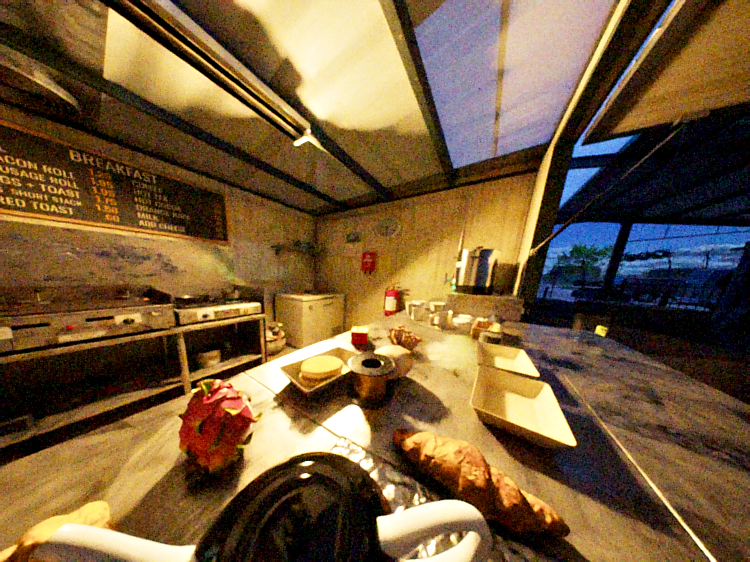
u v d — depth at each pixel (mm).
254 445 237
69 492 182
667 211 6619
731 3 379
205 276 1709
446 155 1250
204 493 185
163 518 165
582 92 592
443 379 406
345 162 1323
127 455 219
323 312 2231
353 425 274
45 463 207
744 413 331
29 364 1091
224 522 106
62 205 1088
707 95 557
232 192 1779
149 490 185
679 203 6008
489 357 526
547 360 522
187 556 104
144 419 271
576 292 8084
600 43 609
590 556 151
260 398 325
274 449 233
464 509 107
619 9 517
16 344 765
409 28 630
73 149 1088
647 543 160
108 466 206
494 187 1497
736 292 3811
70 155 1084
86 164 1129
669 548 158
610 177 5334
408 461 224
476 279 1090
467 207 1607
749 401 880
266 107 835
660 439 269
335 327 2464
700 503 191
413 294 1995
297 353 510
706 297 5768
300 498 114
